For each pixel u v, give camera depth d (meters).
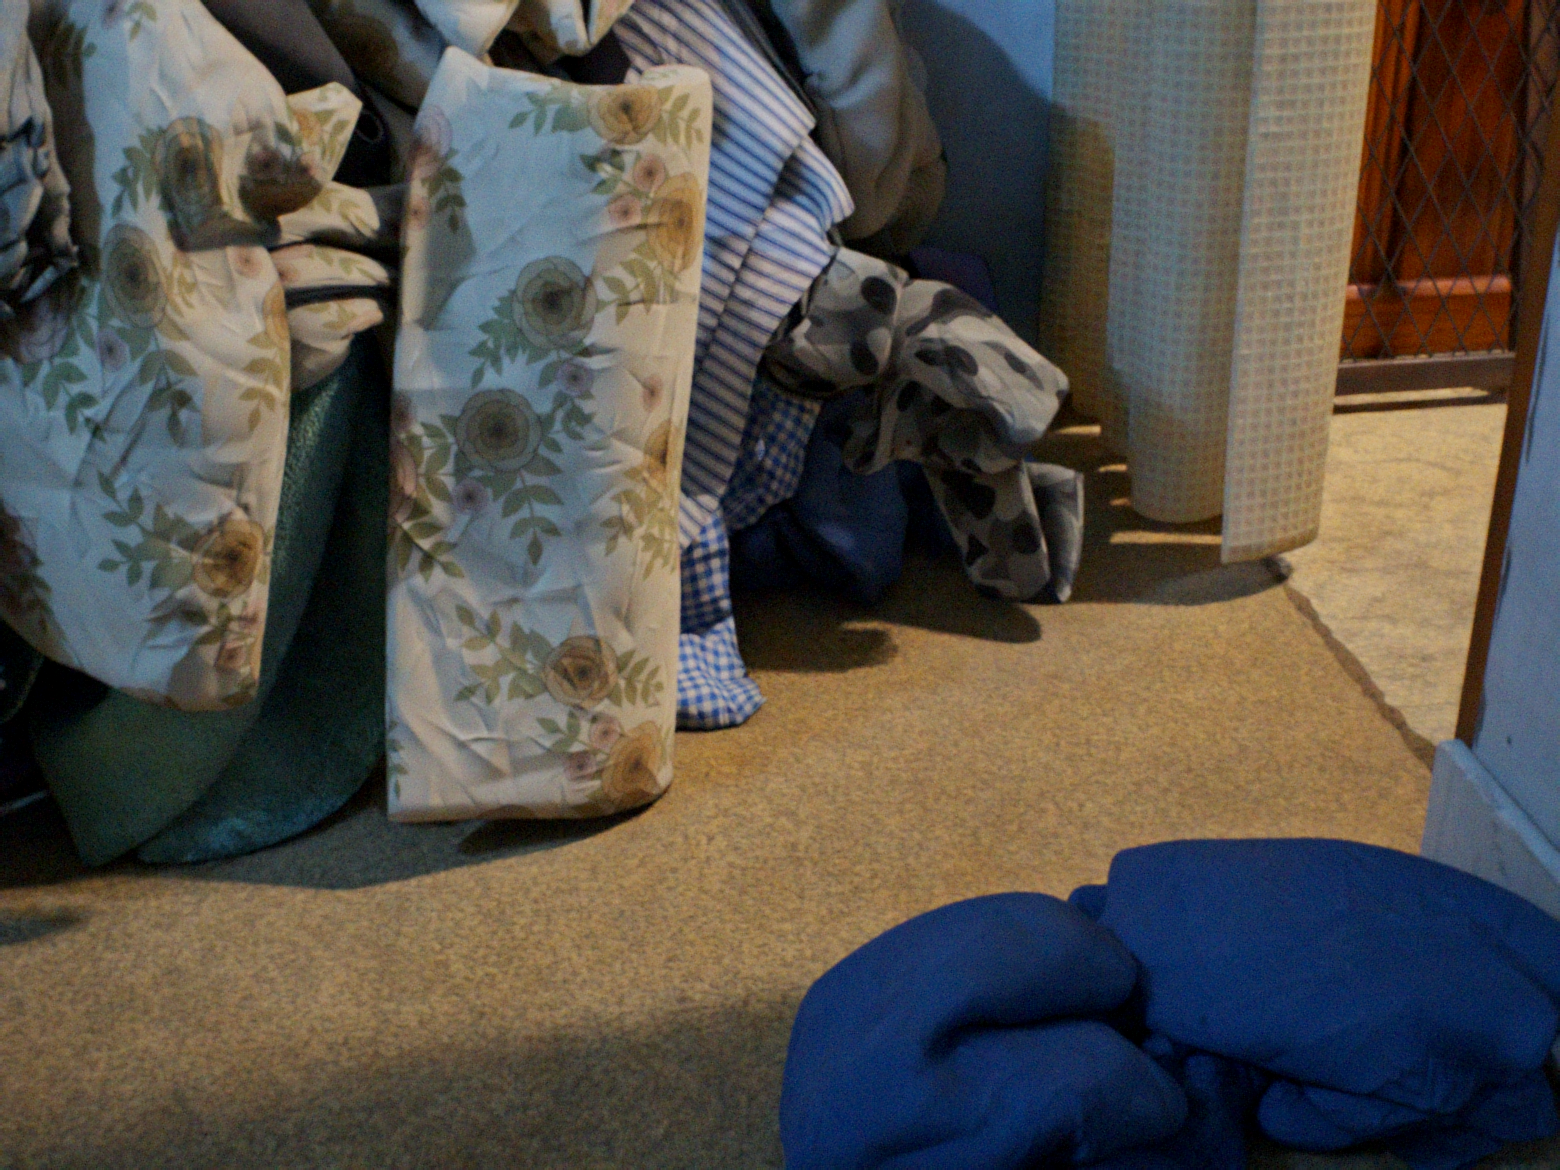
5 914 0.959
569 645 0.963
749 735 1.108
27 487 0.848
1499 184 1.646
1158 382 1.263
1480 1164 0.771
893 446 1.171
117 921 0.951
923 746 1.091
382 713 1.036
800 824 1.020
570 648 0.964
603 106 0.862
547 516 0.937
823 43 1.168
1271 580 1.280
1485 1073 0.732
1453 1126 0.763
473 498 0.929
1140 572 1.296
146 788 0.980
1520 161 1.542
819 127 1.173
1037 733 1.101
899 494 1.319
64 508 0.846
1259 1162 0.776
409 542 0.924
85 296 0.813
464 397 0.910
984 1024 0.727
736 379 1.104
